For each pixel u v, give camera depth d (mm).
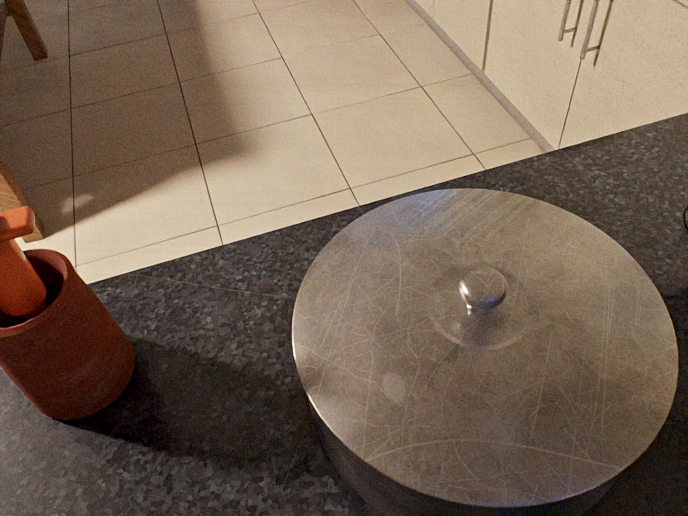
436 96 2015
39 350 304
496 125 1889
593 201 444
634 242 415
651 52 1203
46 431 351
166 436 343
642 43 1220
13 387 372
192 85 2168
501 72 1817
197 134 1968
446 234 330
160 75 2231
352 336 293
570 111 1533
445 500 244
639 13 1203
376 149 1851
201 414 351
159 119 2042
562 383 266
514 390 265
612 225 427
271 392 358
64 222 1732
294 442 336
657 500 301
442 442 256
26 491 327
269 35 2372
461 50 2115
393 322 293
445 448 254
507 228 331
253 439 339
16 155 1966
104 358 339
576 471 246
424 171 1768
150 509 316
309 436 338
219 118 2019
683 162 466
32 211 282
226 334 388
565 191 453
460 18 1972
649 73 1226
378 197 1707
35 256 325
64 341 310
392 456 256
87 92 2190
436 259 317
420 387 270
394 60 2184
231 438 340
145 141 1964
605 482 251
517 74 1731
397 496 268
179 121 2025
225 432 343
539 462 248
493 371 271
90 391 340
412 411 265
